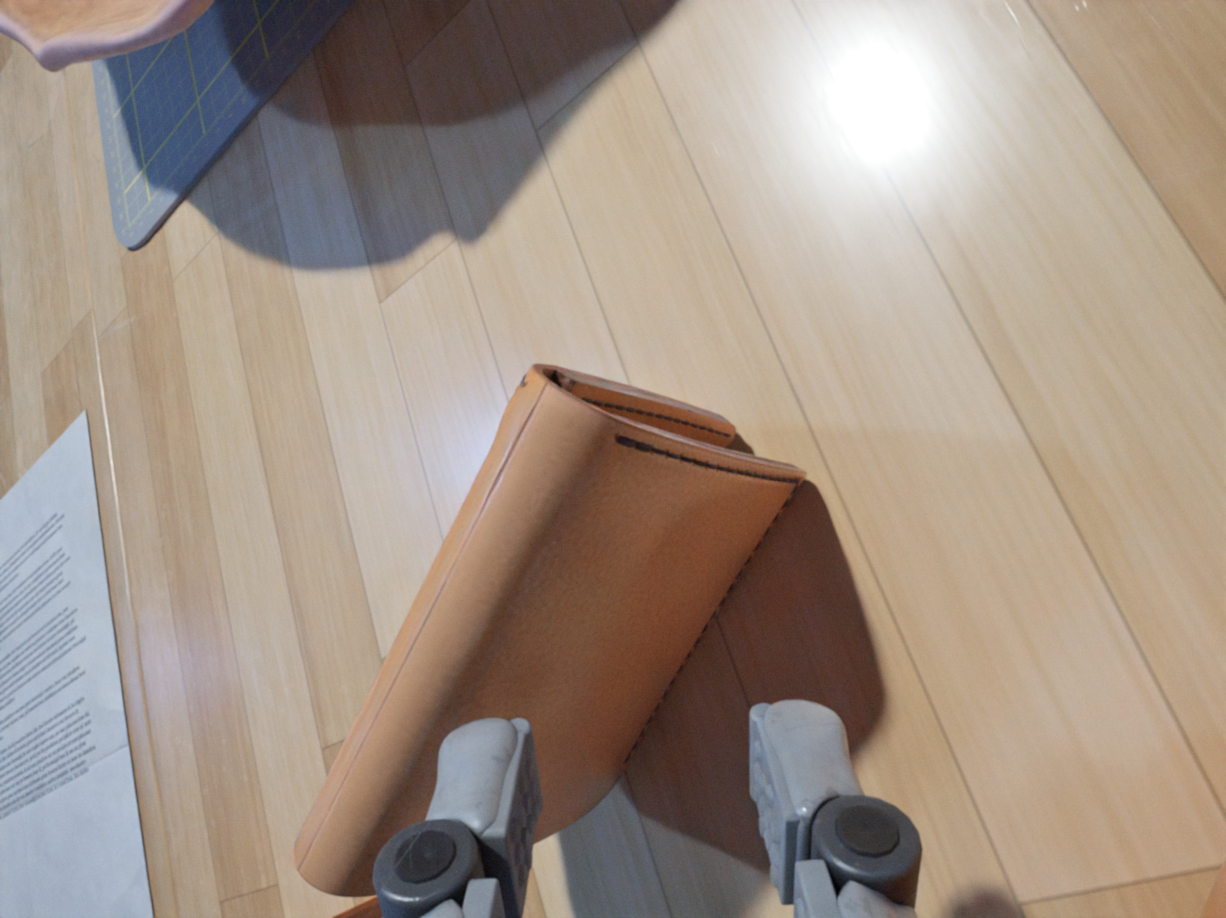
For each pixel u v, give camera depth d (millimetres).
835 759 106
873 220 177
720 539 158
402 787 133
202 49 350
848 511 175
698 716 191
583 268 222
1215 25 144
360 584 263
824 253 183
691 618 171
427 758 132
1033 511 155
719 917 183
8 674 413
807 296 185
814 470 180
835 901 87
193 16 209
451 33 262
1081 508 150
